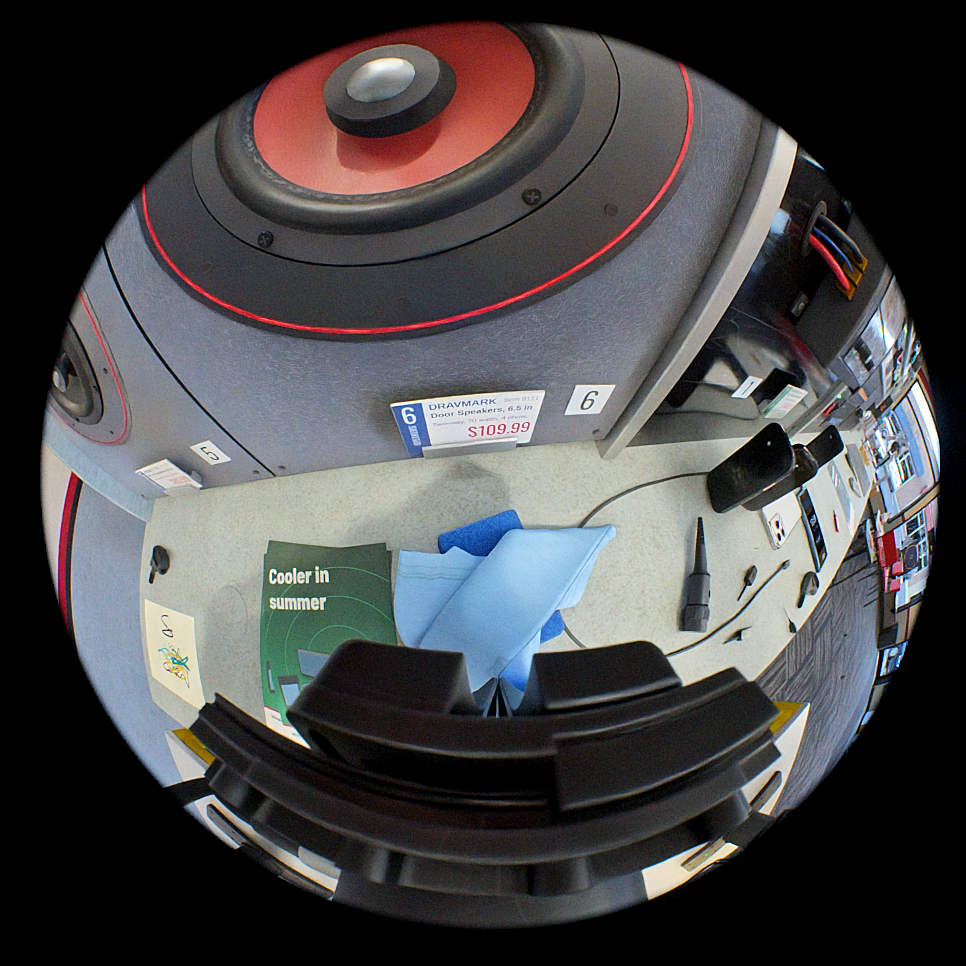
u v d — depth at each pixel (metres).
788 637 0.173
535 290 0.112
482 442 0.200
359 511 0.236
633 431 0.229
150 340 0.054
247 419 0.145
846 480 0.324
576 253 0.094
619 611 0.207
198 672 0.125
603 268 0.102
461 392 0.174
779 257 0.063
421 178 0.058
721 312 0.107
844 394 0.199
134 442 0.099
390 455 0.227
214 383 0.107
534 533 0.207
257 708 0.131
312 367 0.128
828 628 0.765
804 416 0.277
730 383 0.190
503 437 0.204
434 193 0.061
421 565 0.188
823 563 0.207
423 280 0.100
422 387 0.163
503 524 0.220
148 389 0.076
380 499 0.242
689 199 0.057
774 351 0.144
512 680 0.150
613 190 0.063
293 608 0.185
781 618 0.188
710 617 0.200
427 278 0.099
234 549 0.202
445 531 0.233
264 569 0.196
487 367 0.157
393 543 0.225
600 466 0.272
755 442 0.190
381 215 0.064
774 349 0.142
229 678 0.137
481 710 0.050
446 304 0.113
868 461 0.395
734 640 0.185
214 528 0.208
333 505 0.236
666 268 0.098
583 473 0.267
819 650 0.699
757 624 0.190
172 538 0.189
